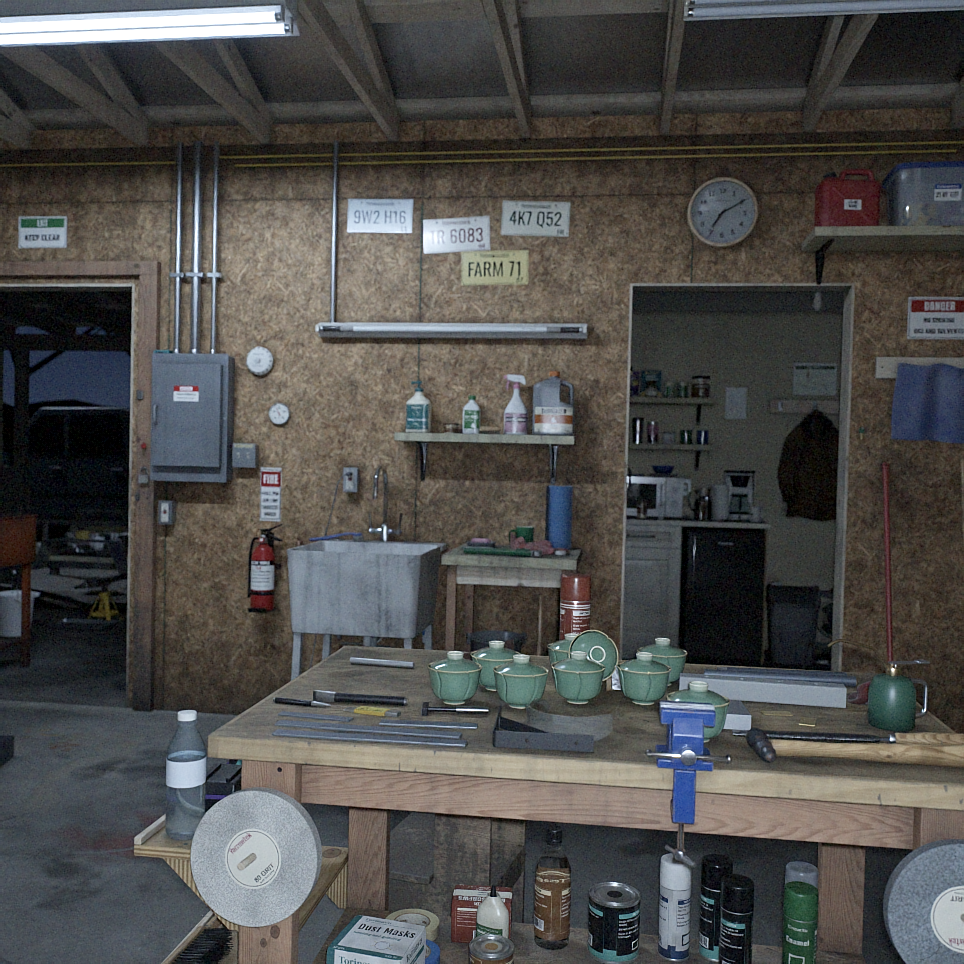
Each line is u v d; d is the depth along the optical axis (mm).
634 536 5978
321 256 4423
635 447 6356
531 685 1660
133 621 4591
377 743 1457
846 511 4124
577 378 4272
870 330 4094
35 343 8444
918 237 3814
